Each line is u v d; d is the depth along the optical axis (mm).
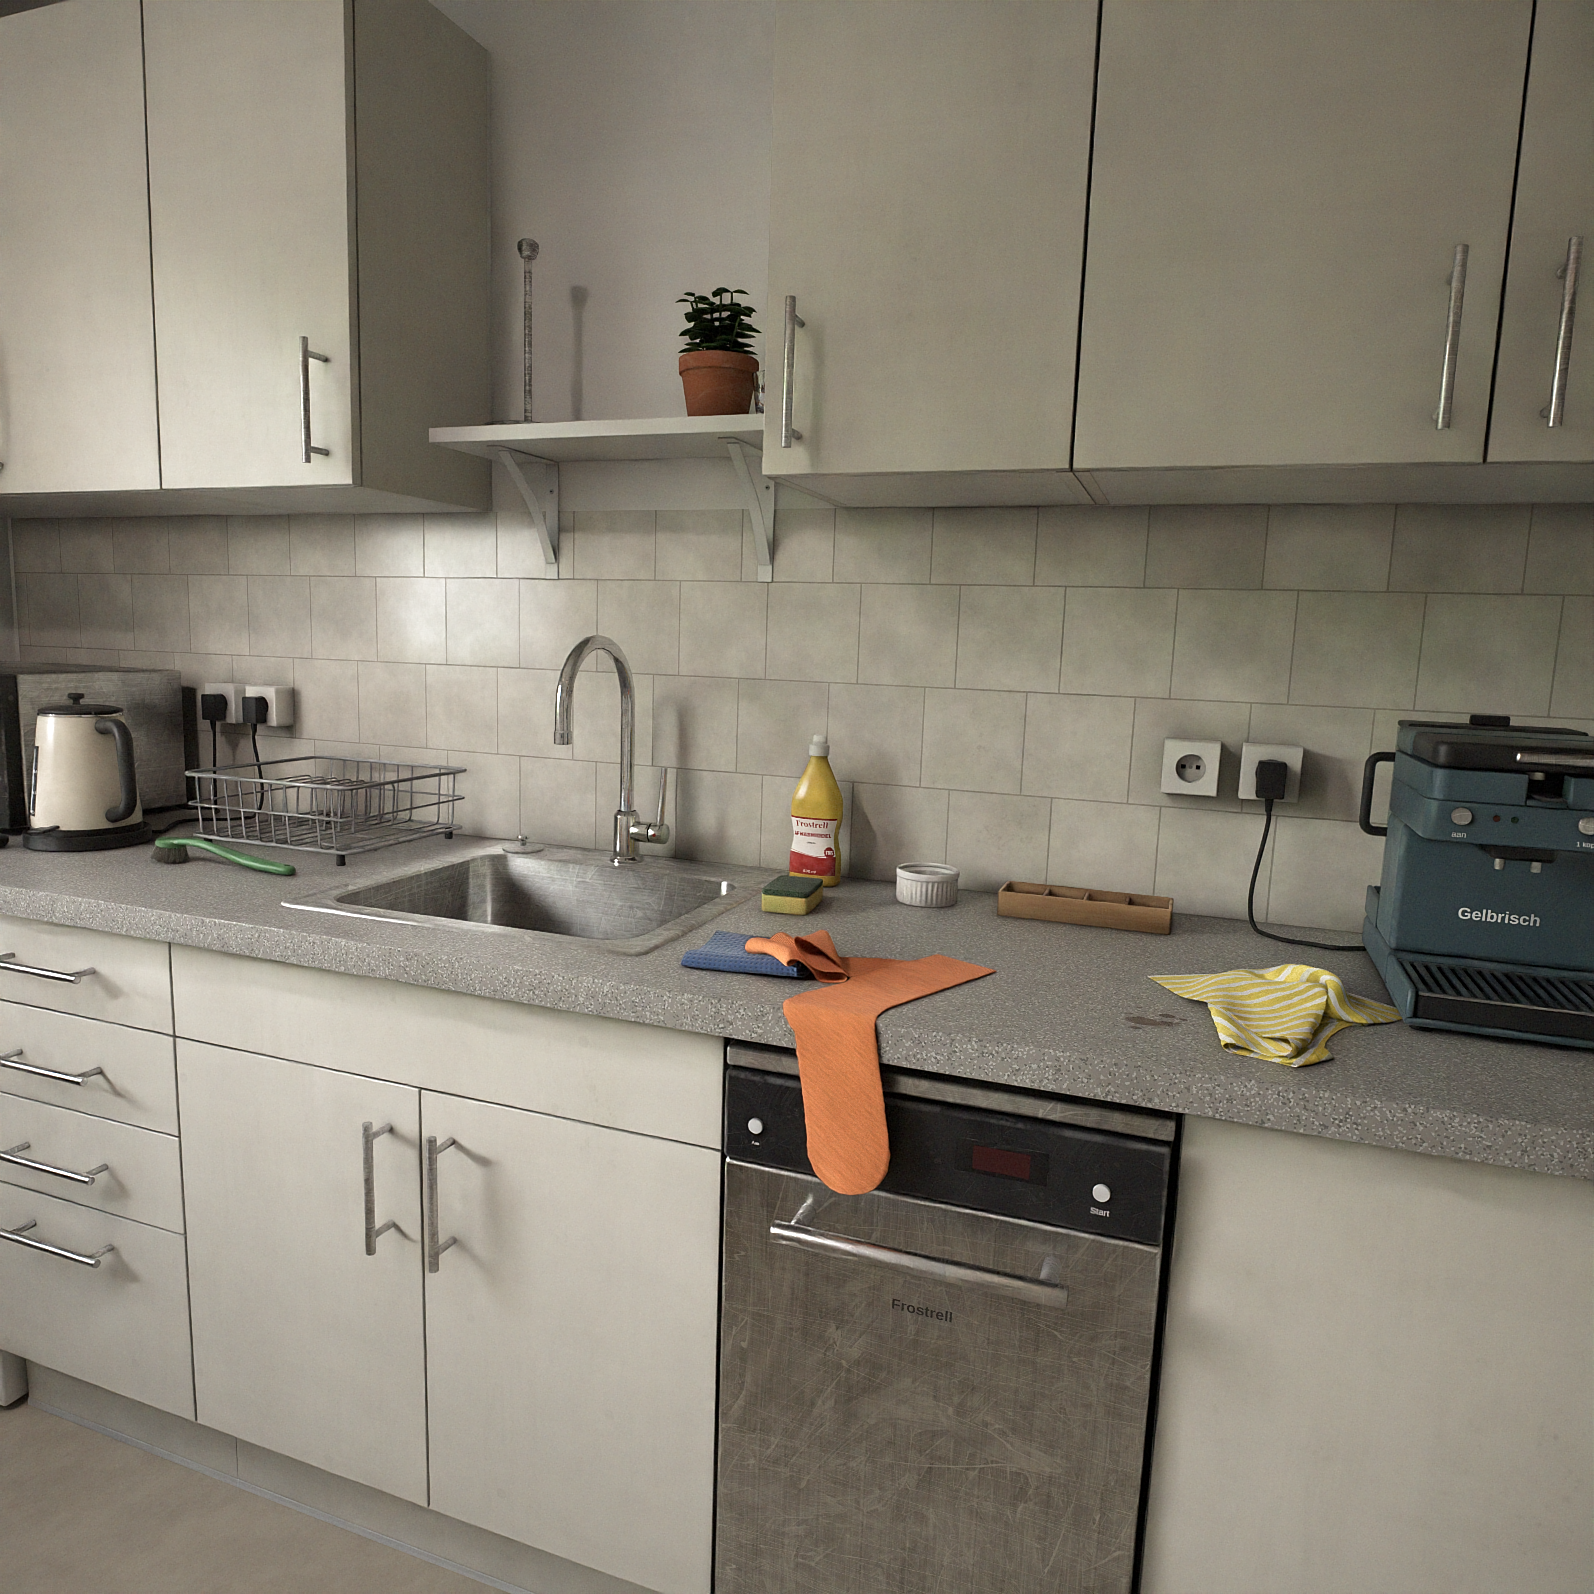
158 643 2157
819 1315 1159
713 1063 1181
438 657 1930
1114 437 1196
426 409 1683
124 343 1668
